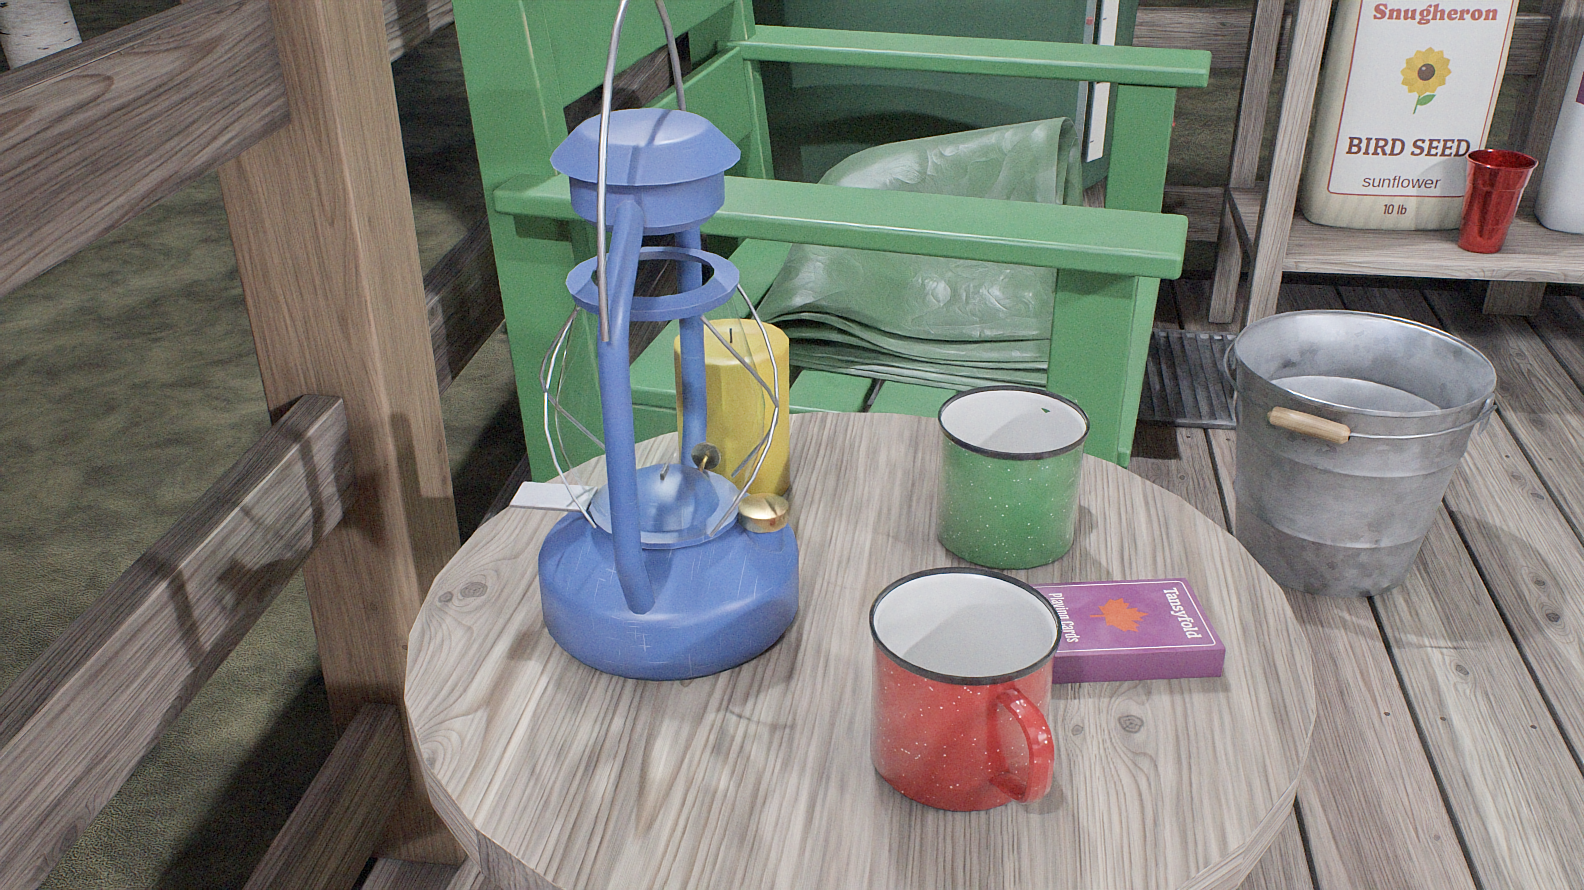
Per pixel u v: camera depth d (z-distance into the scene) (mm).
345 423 1089
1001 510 783
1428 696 1530
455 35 4413
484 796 644
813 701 702
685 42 2171
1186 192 2436
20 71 740
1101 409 1098
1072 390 1097
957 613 675
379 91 1033
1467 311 2447
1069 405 818
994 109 1800
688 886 595
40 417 2146
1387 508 1611
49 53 3827
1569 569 1746
